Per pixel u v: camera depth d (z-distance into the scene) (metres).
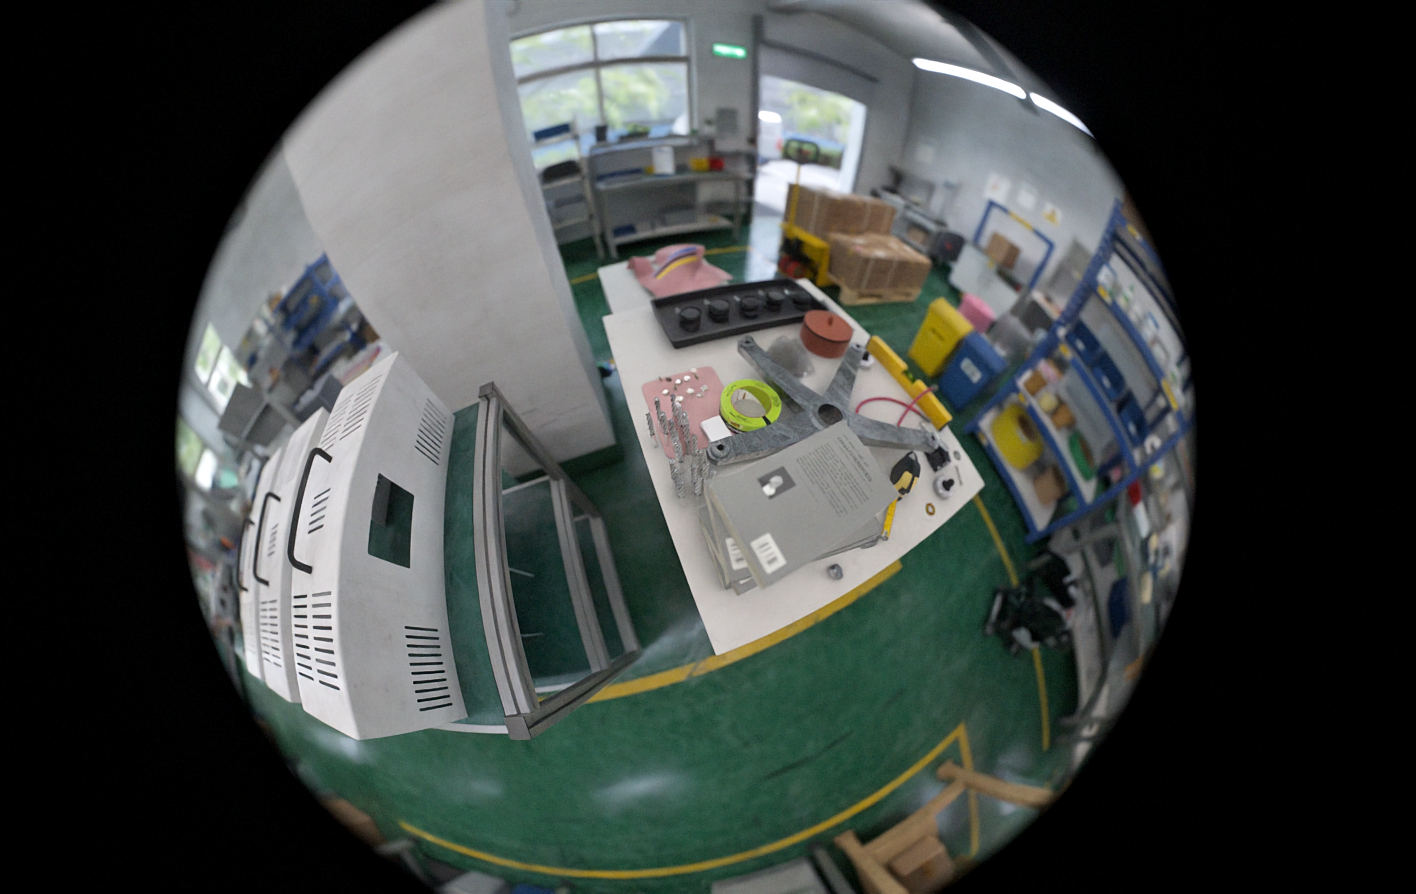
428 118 0.159
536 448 0.613
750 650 0.933
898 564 1.049
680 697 0.848
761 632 0.372
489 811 0.426
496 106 0.216
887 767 0.557
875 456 0.513
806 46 0.913
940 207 2.305
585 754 0.701
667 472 0.514
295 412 0.414
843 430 0.306
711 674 0.893
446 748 0.589
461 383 0.707
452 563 0.314
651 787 0.629
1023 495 1.008
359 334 2.086
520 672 0.248
